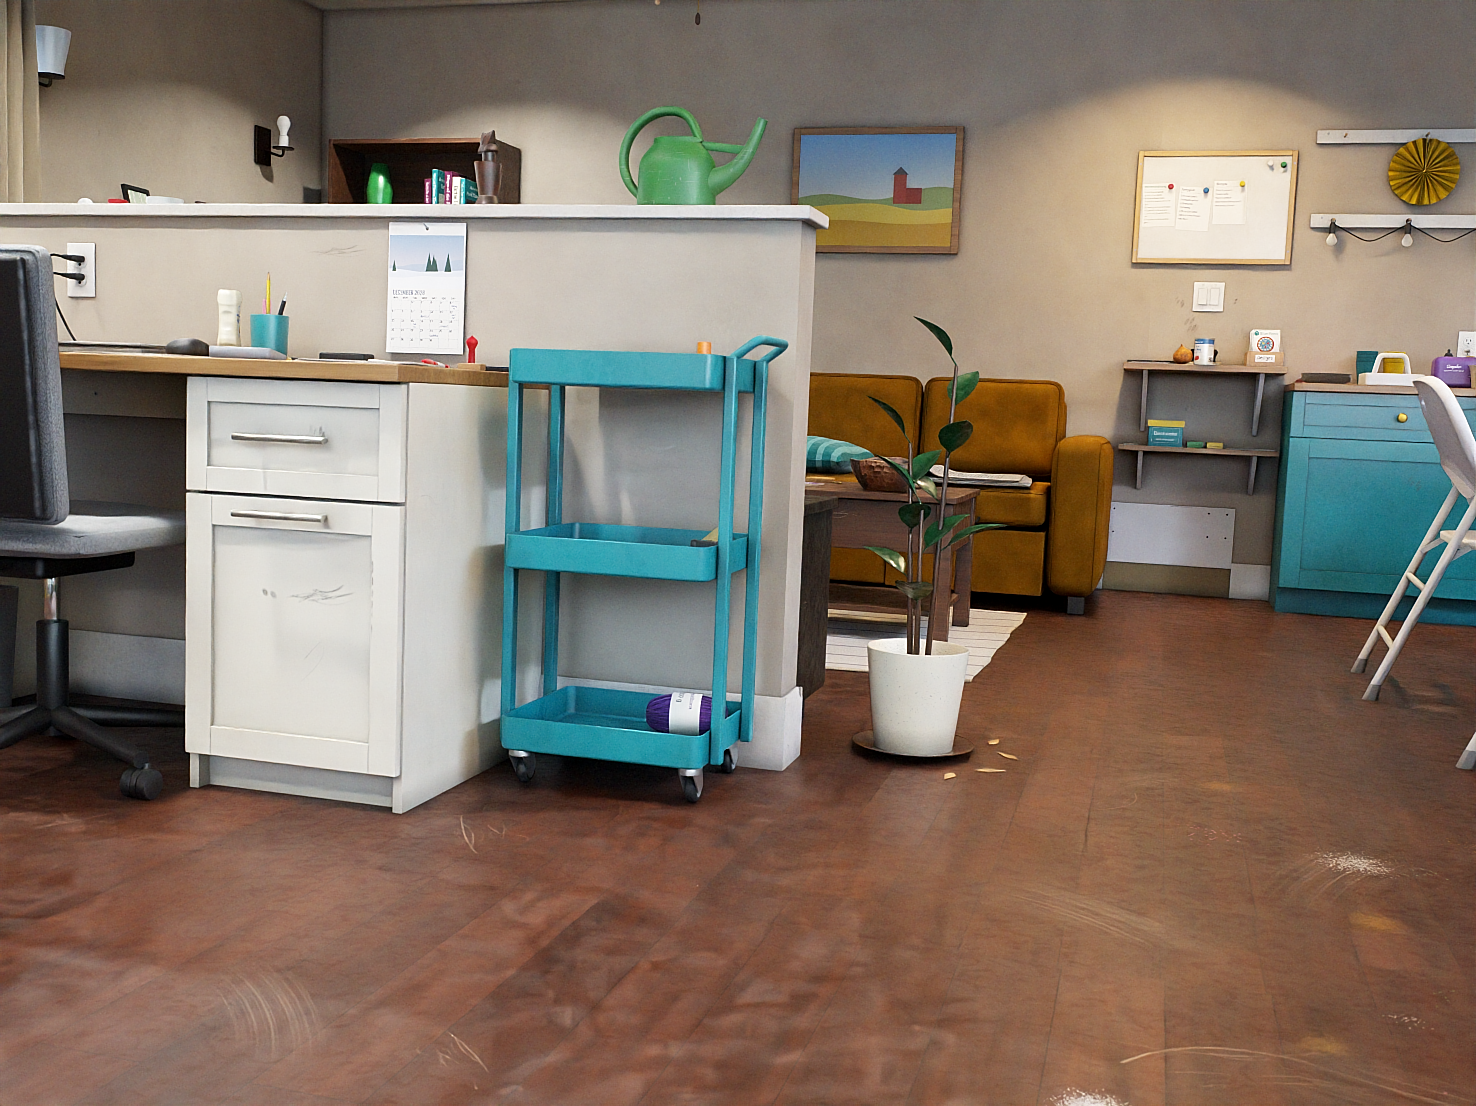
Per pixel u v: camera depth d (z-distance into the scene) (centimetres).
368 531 238.1
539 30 652.7
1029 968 186.1
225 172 618.7
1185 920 206.4
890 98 612.6
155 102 573.6
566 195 655.5
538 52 653.6
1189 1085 155.1
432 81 668.8
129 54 557.7
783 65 623.9
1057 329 601.7
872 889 214.2
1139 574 600.2
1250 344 578.4
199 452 245.7
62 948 179.8
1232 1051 163.9
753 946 189.8
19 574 243.1
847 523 435.3
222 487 245.0
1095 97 590.1
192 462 246.2
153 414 313.0
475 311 292.5
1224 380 585.5
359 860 217.9
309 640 243.7
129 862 212.8
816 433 600.7
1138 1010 174.2
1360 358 560.5
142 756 245.3
